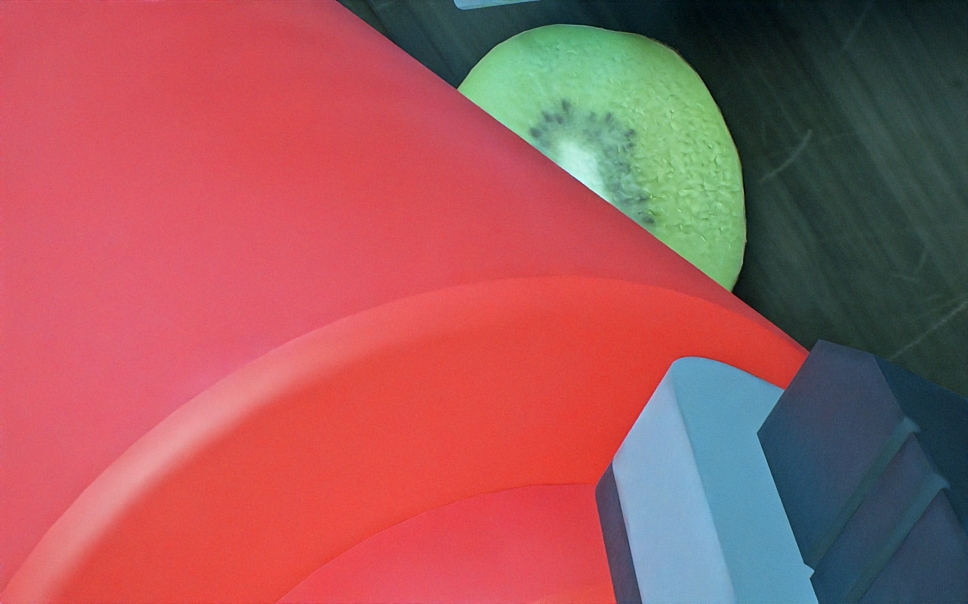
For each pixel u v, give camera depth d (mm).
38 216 106
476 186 100
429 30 355
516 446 90
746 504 76
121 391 88
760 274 350
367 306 86
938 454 70
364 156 103
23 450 90
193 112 111
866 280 338
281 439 85
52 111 117
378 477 88
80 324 94
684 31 325
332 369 85
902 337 341
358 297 87
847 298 343
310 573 88
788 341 96
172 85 115
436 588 83
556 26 312
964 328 333
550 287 89
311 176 100
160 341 89
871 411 74
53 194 107
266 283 90
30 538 85
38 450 89
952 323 334
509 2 263
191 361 87
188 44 122
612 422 92
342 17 138
